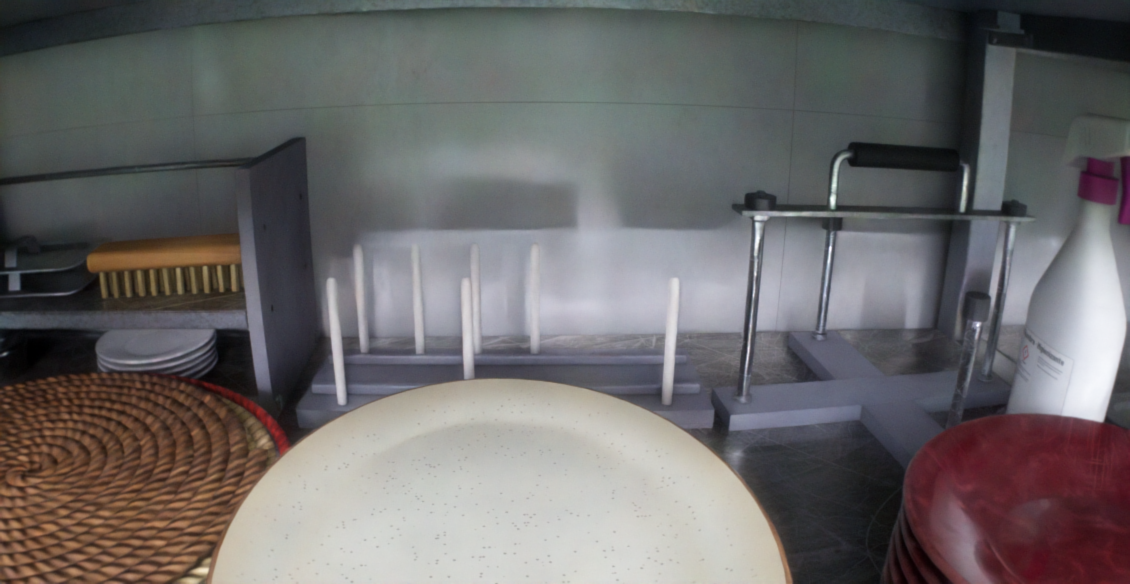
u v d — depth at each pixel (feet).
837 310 2.755
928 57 2.478
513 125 2.457
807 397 2.063
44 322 1.827
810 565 1.449
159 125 2.340
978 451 1.302
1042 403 1.669
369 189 2.483
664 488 1.281
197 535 1.192
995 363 2.391
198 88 2.317
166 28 2.145
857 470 1.787
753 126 2.518
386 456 1.361
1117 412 1.815
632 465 1.355
